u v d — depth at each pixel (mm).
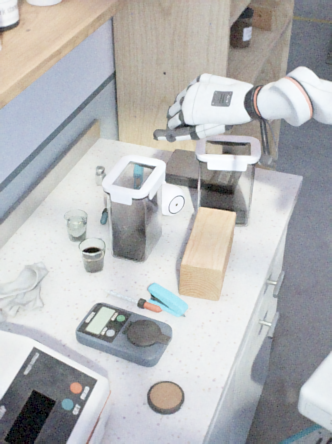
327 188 3367
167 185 1655
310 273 2859
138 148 1937
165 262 1535
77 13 1230
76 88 1807
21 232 1627
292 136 3780
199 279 1406
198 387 1250
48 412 1064
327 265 2899
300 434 1917
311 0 5554
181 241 1595
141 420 1193
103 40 1904
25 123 1592
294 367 2450
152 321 1330
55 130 1742
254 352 1803
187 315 1400
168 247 1578
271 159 1203
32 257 1552
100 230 1631
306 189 3361
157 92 1994
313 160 3577
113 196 1423
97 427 1118
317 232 3083
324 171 3491
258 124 2743
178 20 1840
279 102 1182
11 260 1544
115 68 2025
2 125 1498
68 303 1430
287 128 3853
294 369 2442
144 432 1173
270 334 1700
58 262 1537
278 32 2577
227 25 1798
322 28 5063
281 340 2555
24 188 1652
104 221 1637
